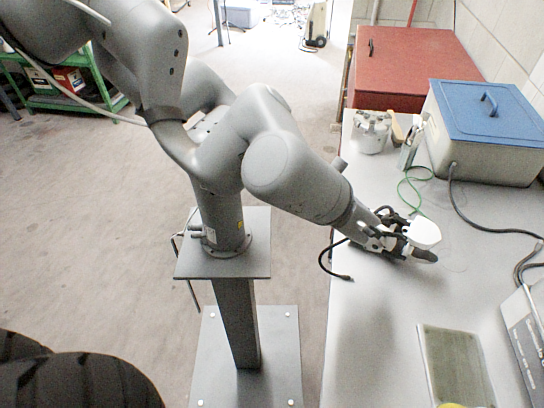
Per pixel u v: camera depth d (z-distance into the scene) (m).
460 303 0.594
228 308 0.912
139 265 1.665
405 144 0.829
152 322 1.442
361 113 0.930
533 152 0.744
